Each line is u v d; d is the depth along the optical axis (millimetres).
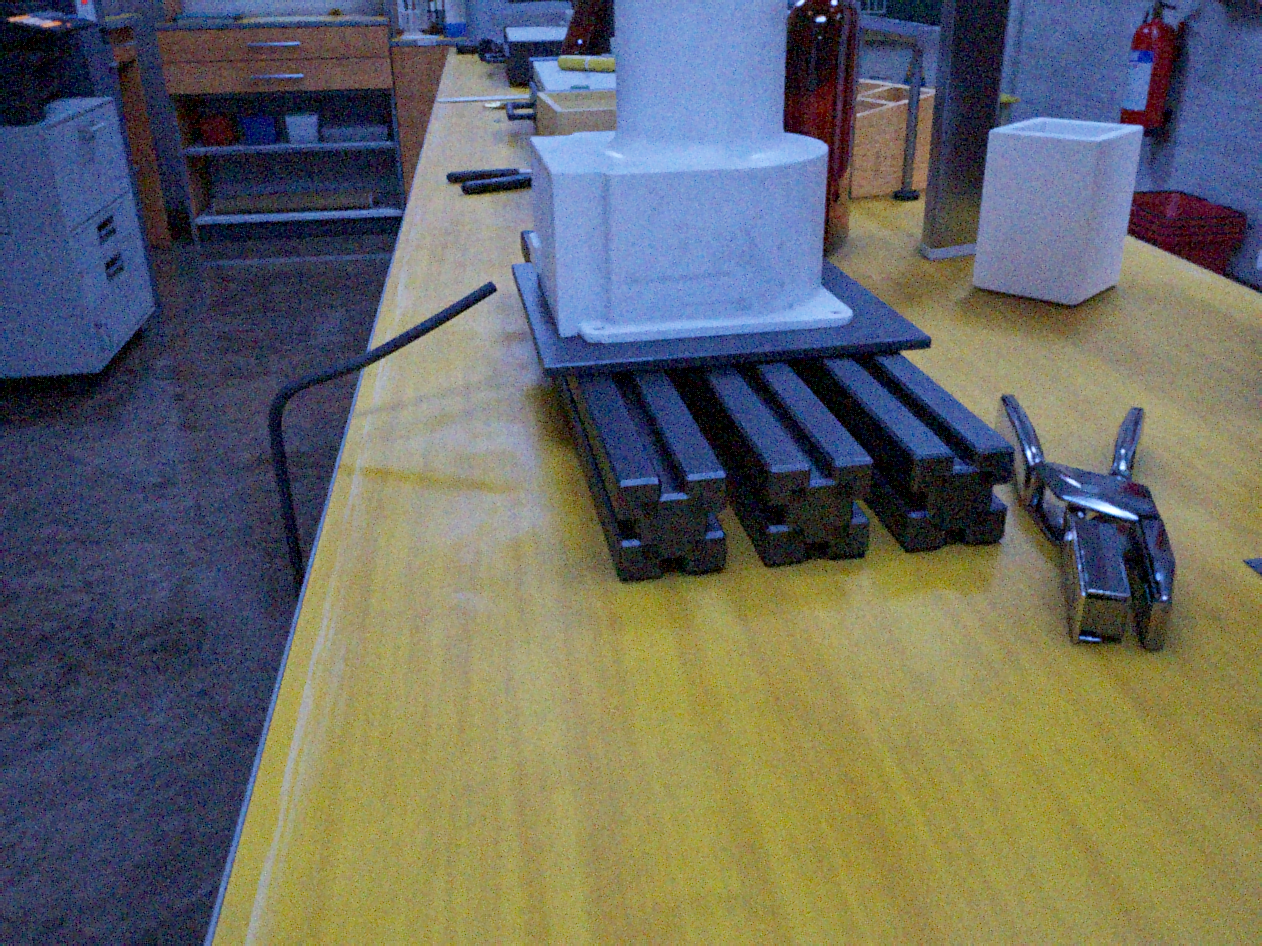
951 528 430
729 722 340
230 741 1762
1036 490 457
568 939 266
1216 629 382
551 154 538
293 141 4747
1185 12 4011
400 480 498
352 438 542
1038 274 723
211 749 1745
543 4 2842
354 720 343
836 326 535
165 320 3785
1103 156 683
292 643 382
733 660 369
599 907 275
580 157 530
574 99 1075
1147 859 287
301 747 332
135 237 3493
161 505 2518
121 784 1674
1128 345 649
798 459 413
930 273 796
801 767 321
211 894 1476
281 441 550
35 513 2491
